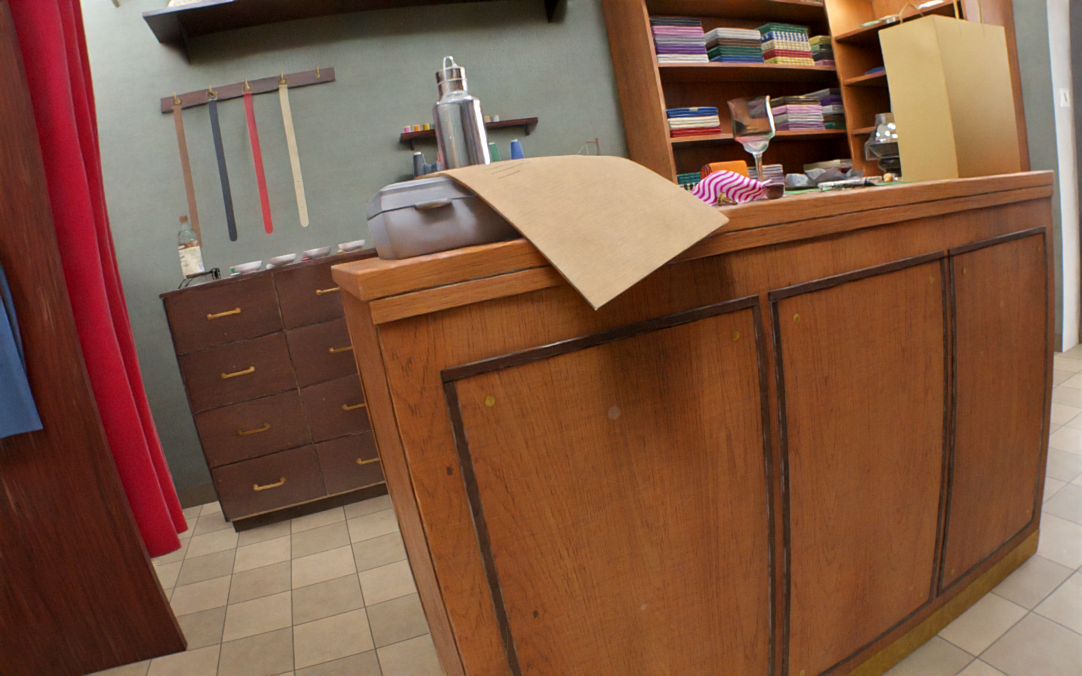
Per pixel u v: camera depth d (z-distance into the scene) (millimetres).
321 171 2388
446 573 626
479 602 644
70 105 1222
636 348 669
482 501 627
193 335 1889
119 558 1270
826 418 794
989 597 1076
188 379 1899
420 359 589
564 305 636
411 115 2489
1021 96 2237
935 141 963
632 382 673
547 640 678
